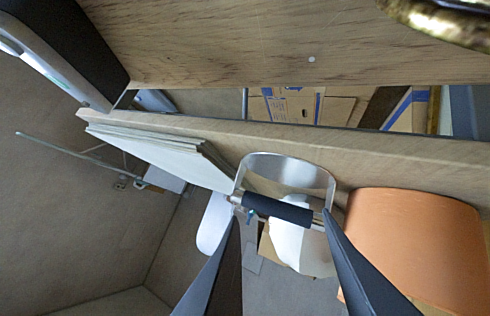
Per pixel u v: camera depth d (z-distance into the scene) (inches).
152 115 11.57
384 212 7.51
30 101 57.74
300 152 7.68
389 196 7.66
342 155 6.70
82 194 75.66
